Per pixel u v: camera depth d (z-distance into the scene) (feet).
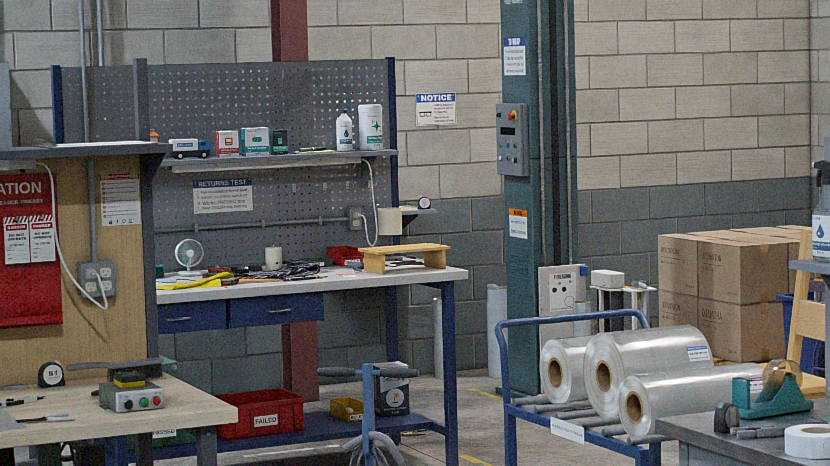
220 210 27.225
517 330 32.281
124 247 17.976
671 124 37.011
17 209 17.498
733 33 37.469
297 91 27.604
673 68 36.932
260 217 27.502
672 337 17.774
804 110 38.343
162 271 26.418
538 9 31.230
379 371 20.146
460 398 32.482
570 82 31.635
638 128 36.692
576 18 35.924
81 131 26.275
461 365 35.419
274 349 33.785
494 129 35.353
